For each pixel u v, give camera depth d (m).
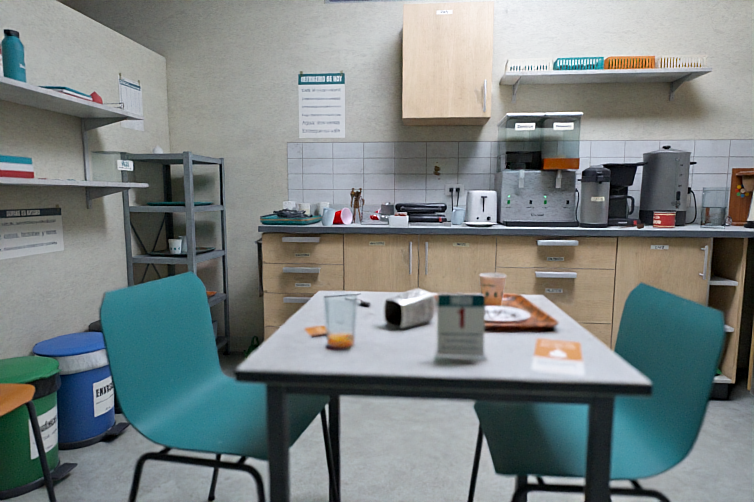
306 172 3.109
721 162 2.863
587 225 2.480
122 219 2.701
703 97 2.838
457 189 2.972
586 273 2.451
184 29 3.086
